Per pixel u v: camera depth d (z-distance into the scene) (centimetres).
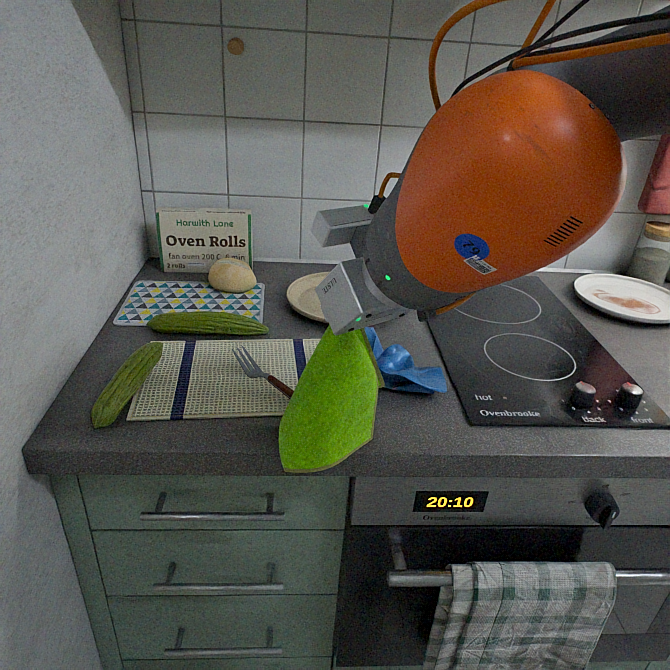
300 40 97.1
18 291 62.0
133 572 81.1
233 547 79.4
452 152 32.0
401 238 38.9
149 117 102.2
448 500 73.0
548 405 76.1
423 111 104.2
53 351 71.4
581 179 29.4
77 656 82.3
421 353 87.6
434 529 76.0
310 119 103.9
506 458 67.8
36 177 65.5
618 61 34.5
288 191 110.6
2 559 60.0
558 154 29.0
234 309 96.3
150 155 105.7
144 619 87.0
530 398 77.4
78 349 79.6
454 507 73.8
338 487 74.4
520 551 79.3
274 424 69.9
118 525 75.9
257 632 90.3
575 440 70.7
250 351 84.4
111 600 84.1
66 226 74.4
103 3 86.1
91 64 81.8
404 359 80.2
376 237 42.3
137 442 65.5
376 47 98.3
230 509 75.4
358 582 81.0
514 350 89.0
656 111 33.8
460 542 77.6
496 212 31.6
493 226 32.4
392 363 78.7
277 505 75.5
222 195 110.3
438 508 73.7
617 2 96.6
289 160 107.5
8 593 61.5
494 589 72.0
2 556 60.0
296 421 62.0
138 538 77.4
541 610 73.7
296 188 110.4
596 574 73.4
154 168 107.0
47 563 71.2
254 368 80.3
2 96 57.6
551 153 29.0
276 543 79.5
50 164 69.1
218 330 87.0
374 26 96.6
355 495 71.8
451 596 79.1
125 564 80.1
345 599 82.9
